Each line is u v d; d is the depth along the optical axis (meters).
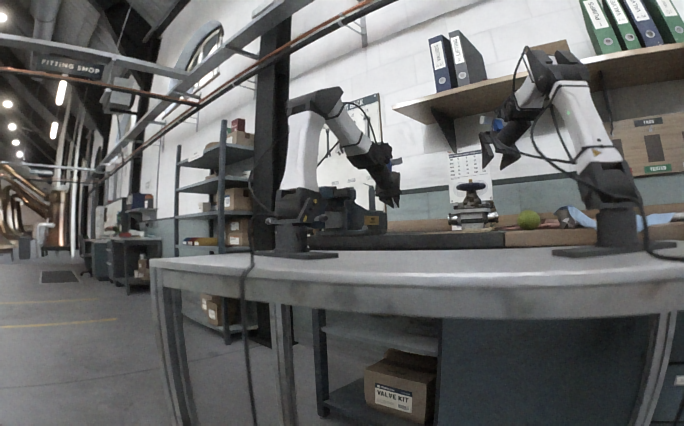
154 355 1.820
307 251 0.632
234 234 2.467
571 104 0.475
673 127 0.884
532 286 0.291
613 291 0.255
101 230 6.865
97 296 3.471
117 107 4.835
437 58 1.288
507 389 0.722
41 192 8.971
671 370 0.461
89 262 5.686
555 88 0.505
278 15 2.190
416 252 0.668
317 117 0.696
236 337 2.323
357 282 0.373
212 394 1.374
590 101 0.467
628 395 0.515
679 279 0.228
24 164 5.941
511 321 0.746
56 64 2.143
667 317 0.450
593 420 0.555
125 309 2.967
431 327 1.076
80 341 1.874
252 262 0.459
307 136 0.678
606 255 0.369
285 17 2.222
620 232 0.376
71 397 1.094
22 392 0.991
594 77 0.979
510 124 0.831
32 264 6.193
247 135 2.543
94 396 1.160
